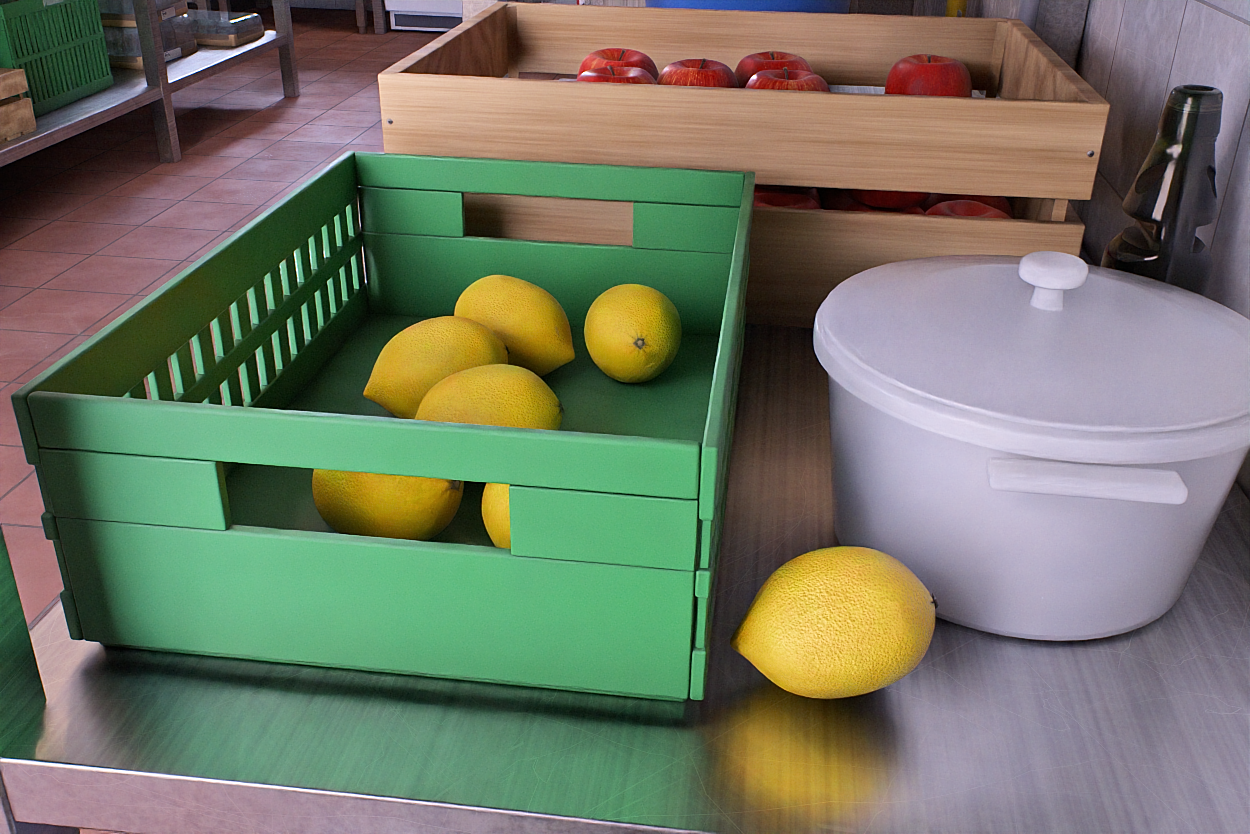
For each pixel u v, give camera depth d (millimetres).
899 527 586
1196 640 510
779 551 565
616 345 666
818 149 752
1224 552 571
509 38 1068
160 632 476
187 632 474
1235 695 478
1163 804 425
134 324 504
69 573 468
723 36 1049
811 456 649
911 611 444
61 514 455
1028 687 480
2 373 1975
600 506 422
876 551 463
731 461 643
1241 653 502
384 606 455
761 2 1246
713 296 757
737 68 977
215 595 464
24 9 2647
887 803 422
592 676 457
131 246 2550
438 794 422
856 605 440
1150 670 491
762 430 676
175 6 3356
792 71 924
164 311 528
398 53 4613
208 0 5017
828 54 1044
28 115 2588
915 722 460
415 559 443
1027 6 1167
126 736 447
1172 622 521
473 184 745
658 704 466
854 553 458
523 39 1073
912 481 550
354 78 4173
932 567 555
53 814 446
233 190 2935
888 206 810
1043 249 763
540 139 773
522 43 1075
